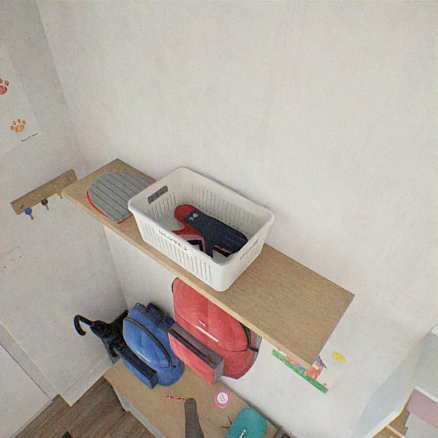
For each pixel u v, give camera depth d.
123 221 0.970
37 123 1.140
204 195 0.949
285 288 0.834
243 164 0.821
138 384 1.700
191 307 0.971
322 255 0.823
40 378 1.916
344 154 0.643
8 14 0.941
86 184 1.079
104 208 0.968
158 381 1.643
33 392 1.926
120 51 0.872
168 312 1.699
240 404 1.647
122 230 0.951
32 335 1.569
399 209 0.635
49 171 1.257
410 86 0.515
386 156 0.596
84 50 0.963
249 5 0.600
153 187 0.894
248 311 0.790
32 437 1.955
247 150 0.788
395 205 0.635
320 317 0.783
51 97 1.138
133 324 1.498
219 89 0.742
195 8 0.670
